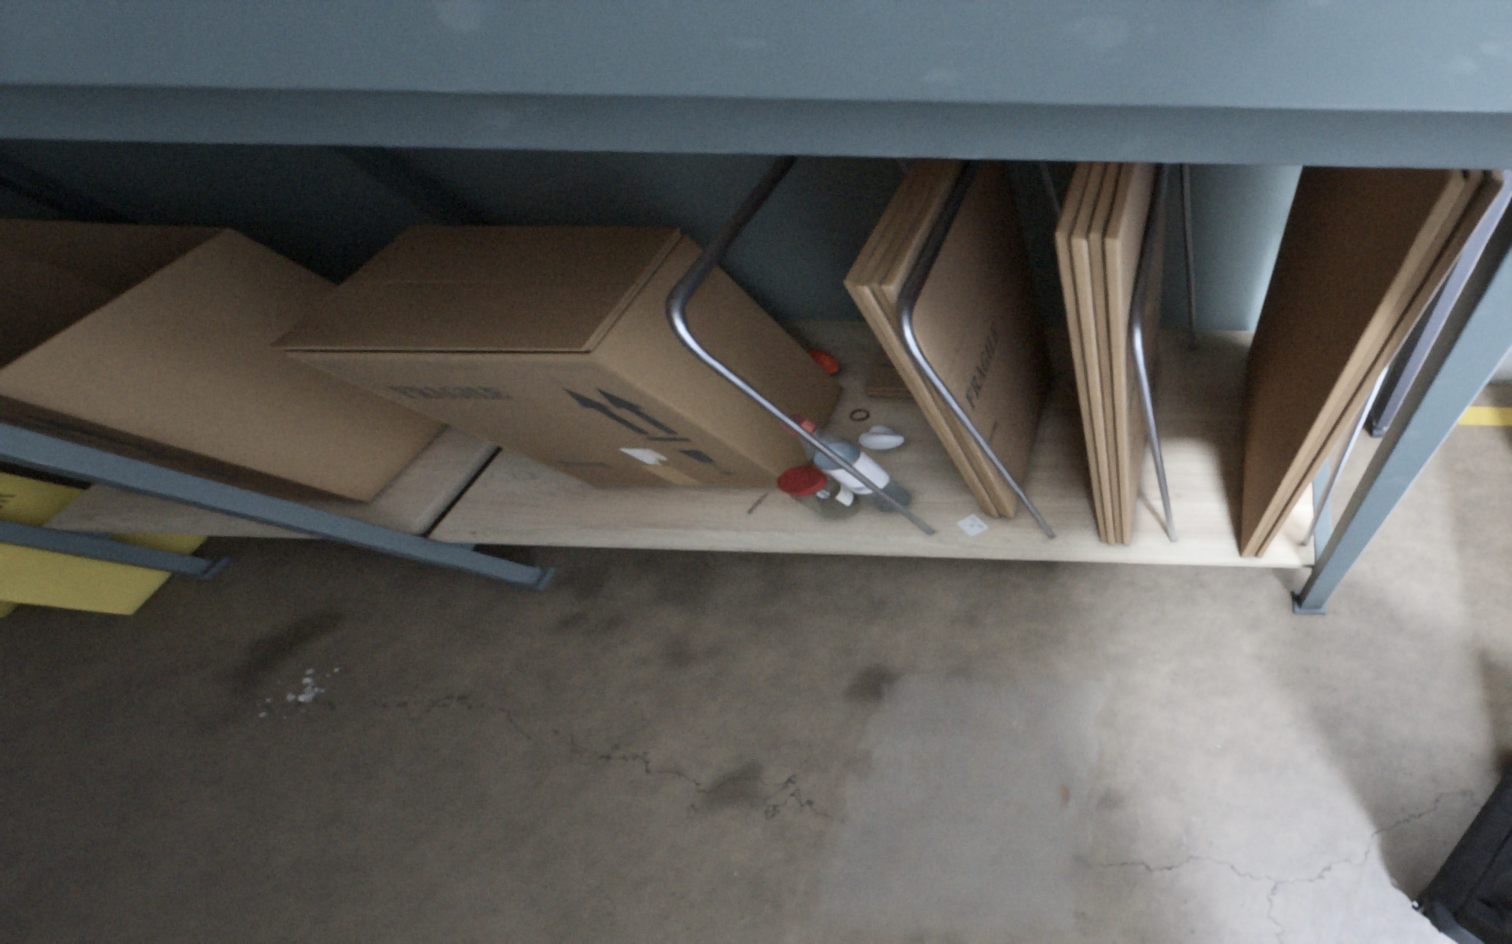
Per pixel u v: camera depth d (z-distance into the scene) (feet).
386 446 2.941
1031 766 2.807
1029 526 2.846
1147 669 3.049
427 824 2.672
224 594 3.246
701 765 2.804
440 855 2.610
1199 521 2.863
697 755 2.827
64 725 2.888
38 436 1.877
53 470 1.935
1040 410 3.156
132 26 0.615
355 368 2.052
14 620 3.165
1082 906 2.521
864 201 2.872
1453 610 3.223
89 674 3.017
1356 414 1.724
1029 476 2.997
